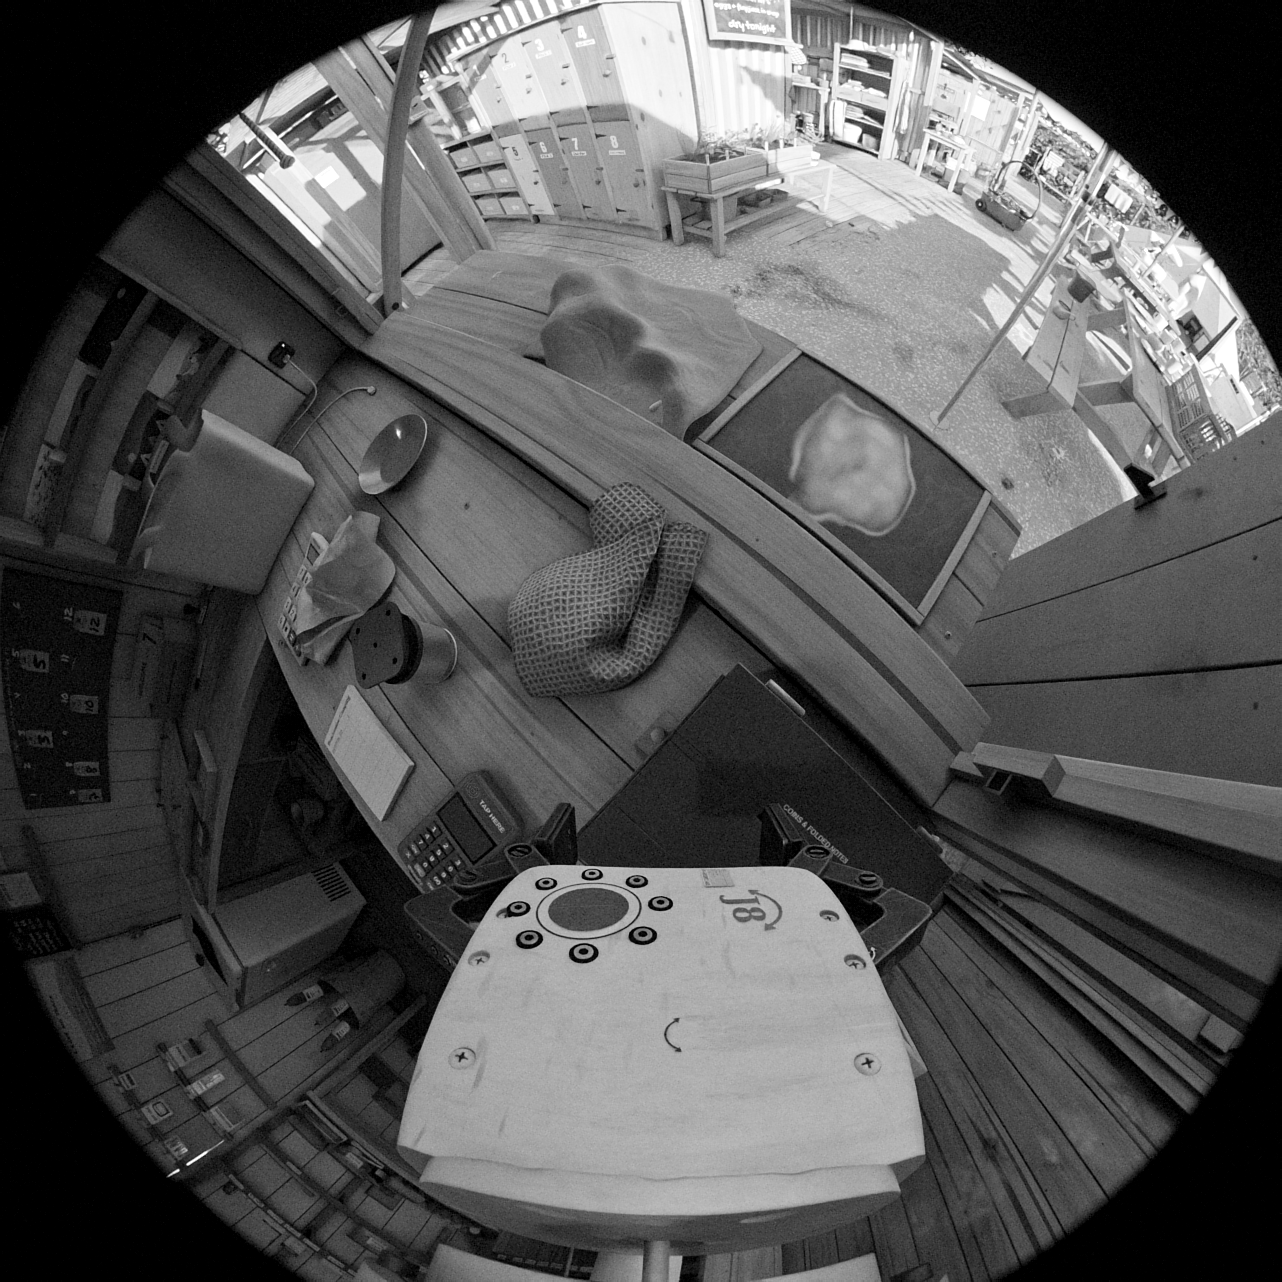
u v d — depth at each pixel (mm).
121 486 181
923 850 211
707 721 237
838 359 1217
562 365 370
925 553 313
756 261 1298
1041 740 289
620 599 318
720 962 67
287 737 1040
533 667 335
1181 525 123
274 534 422
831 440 331
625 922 82
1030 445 1061
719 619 343
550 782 358
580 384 356
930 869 208
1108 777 122
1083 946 394
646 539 316
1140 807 82
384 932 1382
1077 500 1010
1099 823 113
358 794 395
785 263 1275
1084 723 232
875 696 299
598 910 87
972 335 1109
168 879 613
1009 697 382
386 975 1252
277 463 359
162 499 242
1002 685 409
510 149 820
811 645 309
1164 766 116
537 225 1562
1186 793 59
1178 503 124
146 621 373
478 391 377
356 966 1176
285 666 431
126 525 227
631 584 318
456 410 387
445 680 381
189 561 293
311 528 439
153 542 214
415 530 400
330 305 329
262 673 472
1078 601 298
